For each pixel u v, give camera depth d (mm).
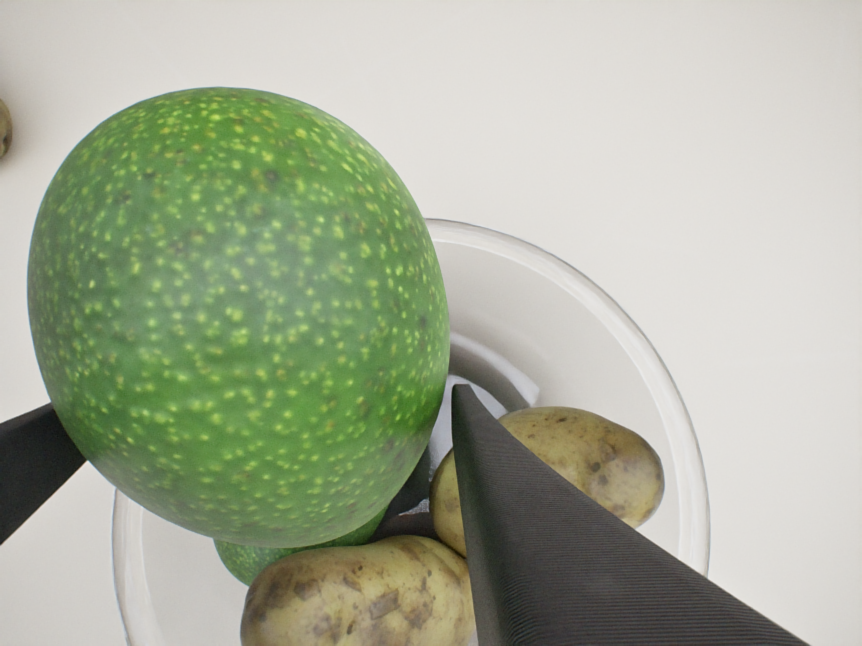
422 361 80
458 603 200
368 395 72
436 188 315
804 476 263
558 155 321
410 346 76
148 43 351
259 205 64
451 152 323
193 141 65
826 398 275
